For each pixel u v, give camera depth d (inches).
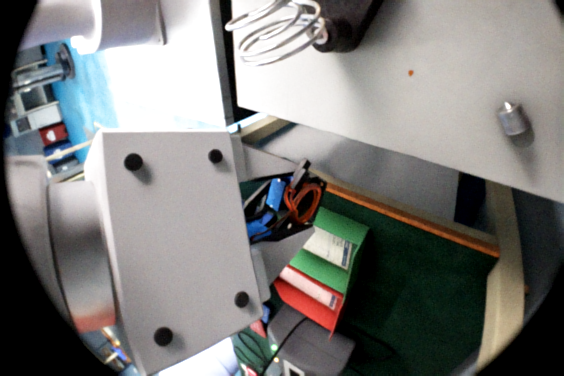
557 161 5.83
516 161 6.47
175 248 3.34
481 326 14.17
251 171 5.53
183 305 3.18
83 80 113.12
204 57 11.57
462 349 15.67
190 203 3.66
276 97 10.27
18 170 2.40
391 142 8.35
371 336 20.58
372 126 8.50
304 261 19.72
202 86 12.43
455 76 6.61
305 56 8.87
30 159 2.71
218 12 10.71
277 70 9.75
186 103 13.72
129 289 2.81
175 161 3.67
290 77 9.54
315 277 18.47
